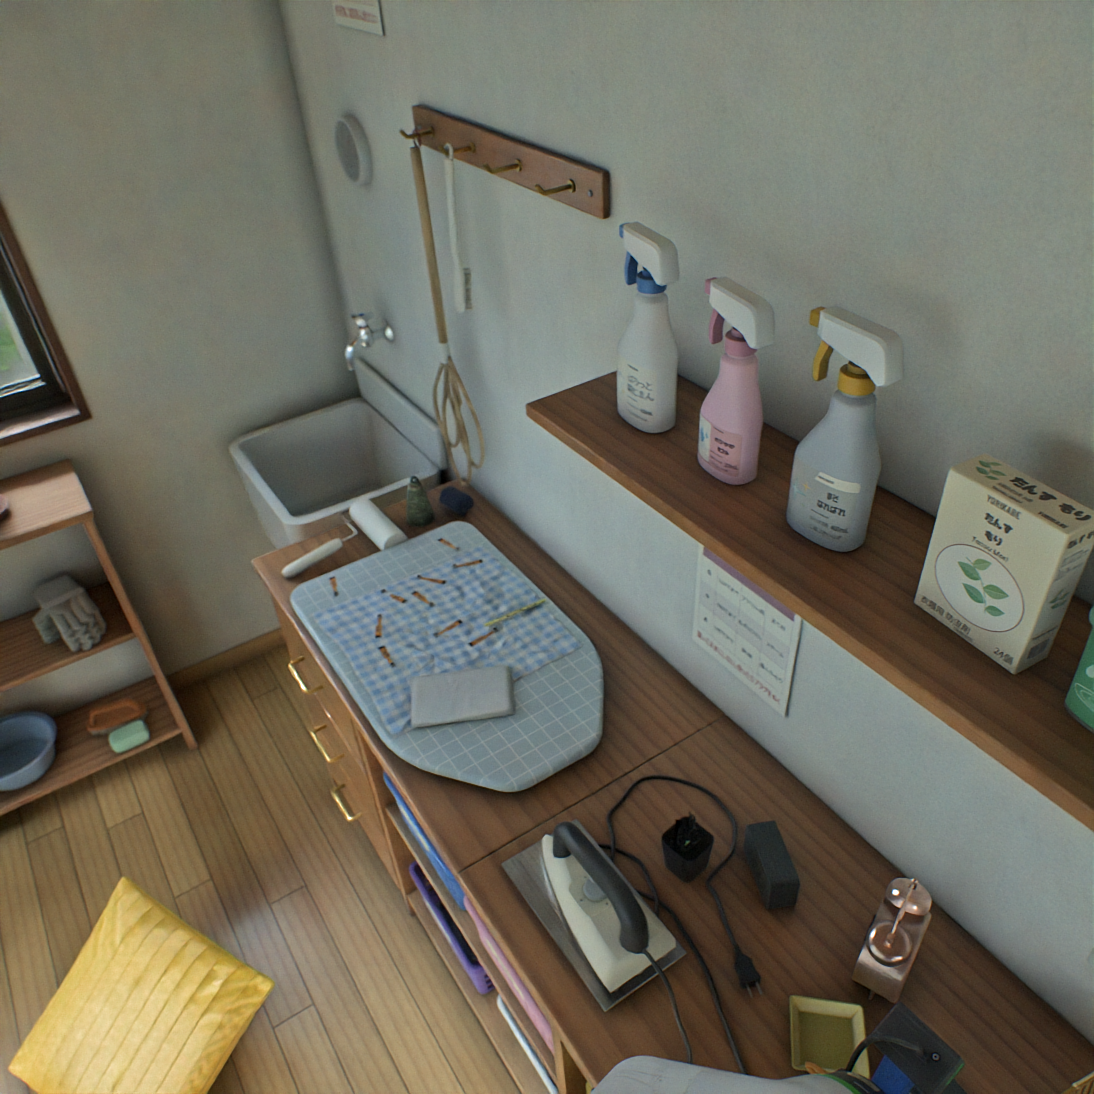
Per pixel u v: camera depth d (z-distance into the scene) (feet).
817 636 3.899
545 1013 3.684
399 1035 6.008
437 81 4.805
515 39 4.069
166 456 7.417
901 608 2.737
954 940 3.777
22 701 7.819
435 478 6.922
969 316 2.687
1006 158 2.413
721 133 3.239
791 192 3.074
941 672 2.524
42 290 6.310
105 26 5.752
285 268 7.172
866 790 4.031
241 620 8.656
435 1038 5.980
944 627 2.663
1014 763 2.302
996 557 2.408
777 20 2.854
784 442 3.507
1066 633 2.616
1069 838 3.144
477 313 5.483
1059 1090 3.315
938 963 3.705
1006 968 3.675
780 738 4.463
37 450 6.834
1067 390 2.520
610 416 3.738
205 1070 5.444
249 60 6.295
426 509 6.252
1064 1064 3.382
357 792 6.459
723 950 3.798
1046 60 2.235
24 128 5.789
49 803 7.669
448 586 5.600
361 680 5.000
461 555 5.835
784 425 3.556
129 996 5.655
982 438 2.813
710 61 3.152
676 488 3.302
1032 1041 3.452
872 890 3.973
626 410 3.653
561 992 3.698
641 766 4.571
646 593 5.050
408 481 6.812
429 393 6.684
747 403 3.097
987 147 2.445
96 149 6.063
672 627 4.950
